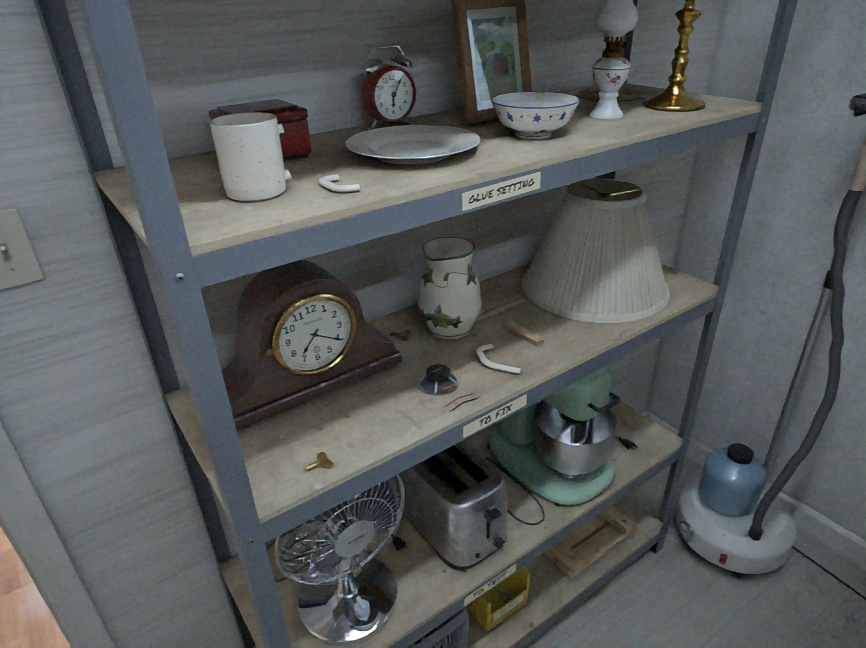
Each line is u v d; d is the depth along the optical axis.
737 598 1.741
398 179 0.835
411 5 1.105
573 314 1.321
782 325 1.787
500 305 1.361
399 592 1.290
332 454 0.970
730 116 1.153
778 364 1.836
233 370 1.059
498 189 0.873
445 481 1.379
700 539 1.780
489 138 1.025
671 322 1.343
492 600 1.640
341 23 1.043
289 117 0.900
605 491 1.524
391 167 0.887
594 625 1.680
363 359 1.125
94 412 1.062
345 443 0.992
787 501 1.947
